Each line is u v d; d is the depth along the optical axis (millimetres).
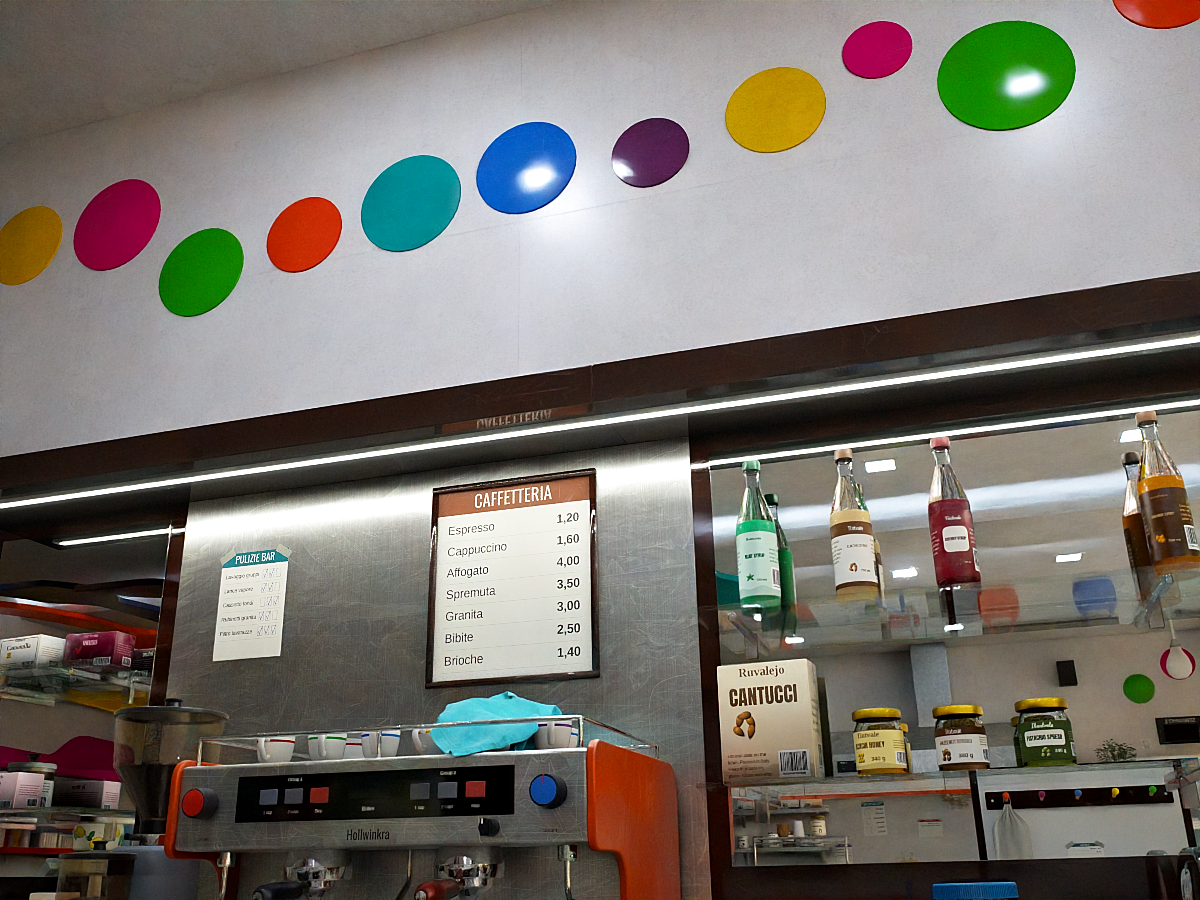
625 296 2414
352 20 2819
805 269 2300
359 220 2729
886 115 2366
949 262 2205
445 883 1549
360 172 2783
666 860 1857
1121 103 2207
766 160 2421
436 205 2661
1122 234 2114
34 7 2750
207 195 2926
